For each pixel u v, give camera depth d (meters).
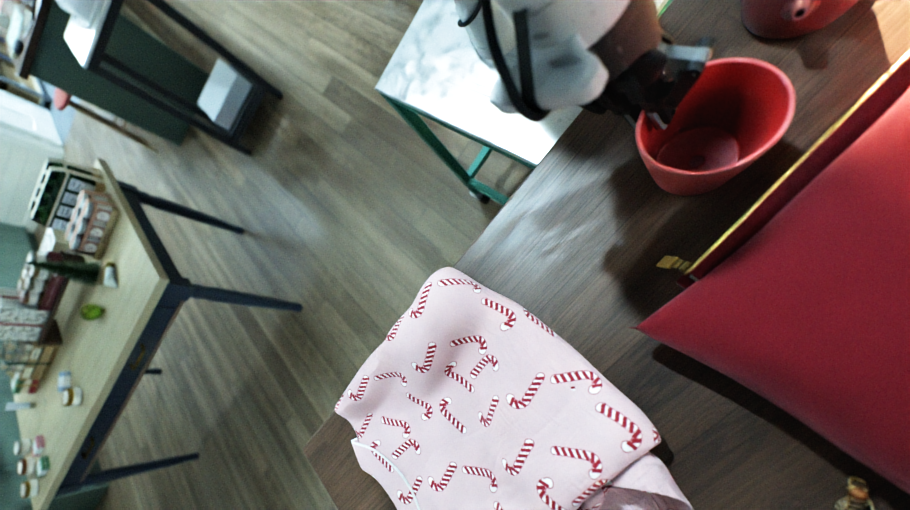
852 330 0.270
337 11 2.036
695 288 0.350
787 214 0.316
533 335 0.453
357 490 0.629
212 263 2.478
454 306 0.473
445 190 1.569
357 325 1.760
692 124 0.412
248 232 2.292
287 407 1.966
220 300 1.578
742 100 0.361
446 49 0.772
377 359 0.556
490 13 0.277
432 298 0.484
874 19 0.354
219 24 2.714
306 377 1.910
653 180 0.439
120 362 1.418
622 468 0.384
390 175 1.735
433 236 1.580
